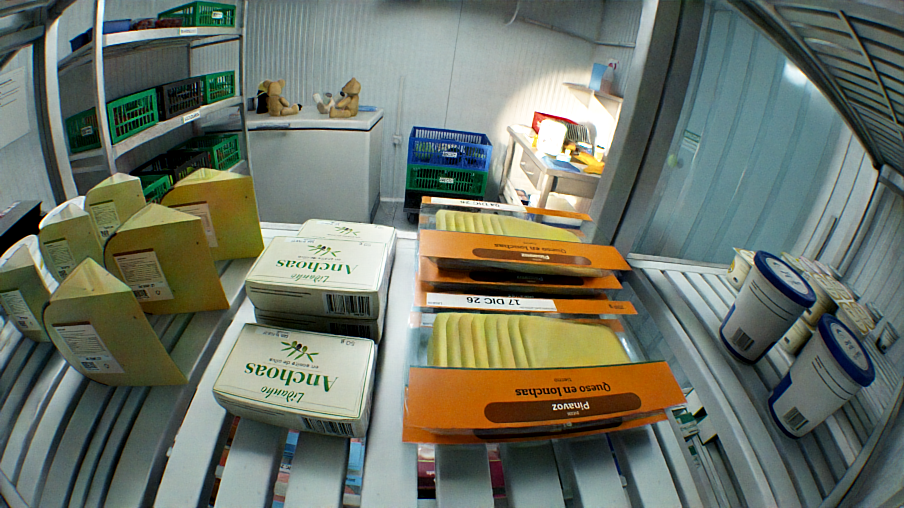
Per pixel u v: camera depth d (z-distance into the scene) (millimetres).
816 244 625
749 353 255
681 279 402
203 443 145
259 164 1917
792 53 232
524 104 2479
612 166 347
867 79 134
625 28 1719
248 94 2194
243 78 1483
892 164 251
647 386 188
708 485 490
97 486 77
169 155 1316
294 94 2269
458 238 271
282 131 1810
